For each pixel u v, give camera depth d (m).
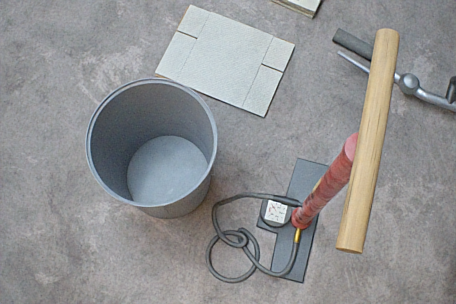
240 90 1.198
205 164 1.162
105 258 1.116
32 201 1.149
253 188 1.151
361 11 1.261
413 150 1.168
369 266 1.103
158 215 1.055
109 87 1.217
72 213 1.142
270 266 1.107
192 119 1.038
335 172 0.679
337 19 1.255
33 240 1.127
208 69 1.213
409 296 1.084
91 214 1.141
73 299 1.093
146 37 1.249
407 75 1.146
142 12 1.267
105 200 1.149
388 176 1.153
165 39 1.247
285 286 1.096
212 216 1.120
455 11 1.261
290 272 1.092
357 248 0.513
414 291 1.086
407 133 1.179
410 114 1.190
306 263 1.096
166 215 1.055
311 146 1.174
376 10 1.262
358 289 1.091
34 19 1.269
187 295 1.094
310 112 1.194
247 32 1.236
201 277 1.103
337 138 1.178
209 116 0.918
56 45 1.248
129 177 1.157
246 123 1.190
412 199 1.139
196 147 1.173
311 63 1.226
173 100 0.997
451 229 1.119
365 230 0.522
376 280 1.095
